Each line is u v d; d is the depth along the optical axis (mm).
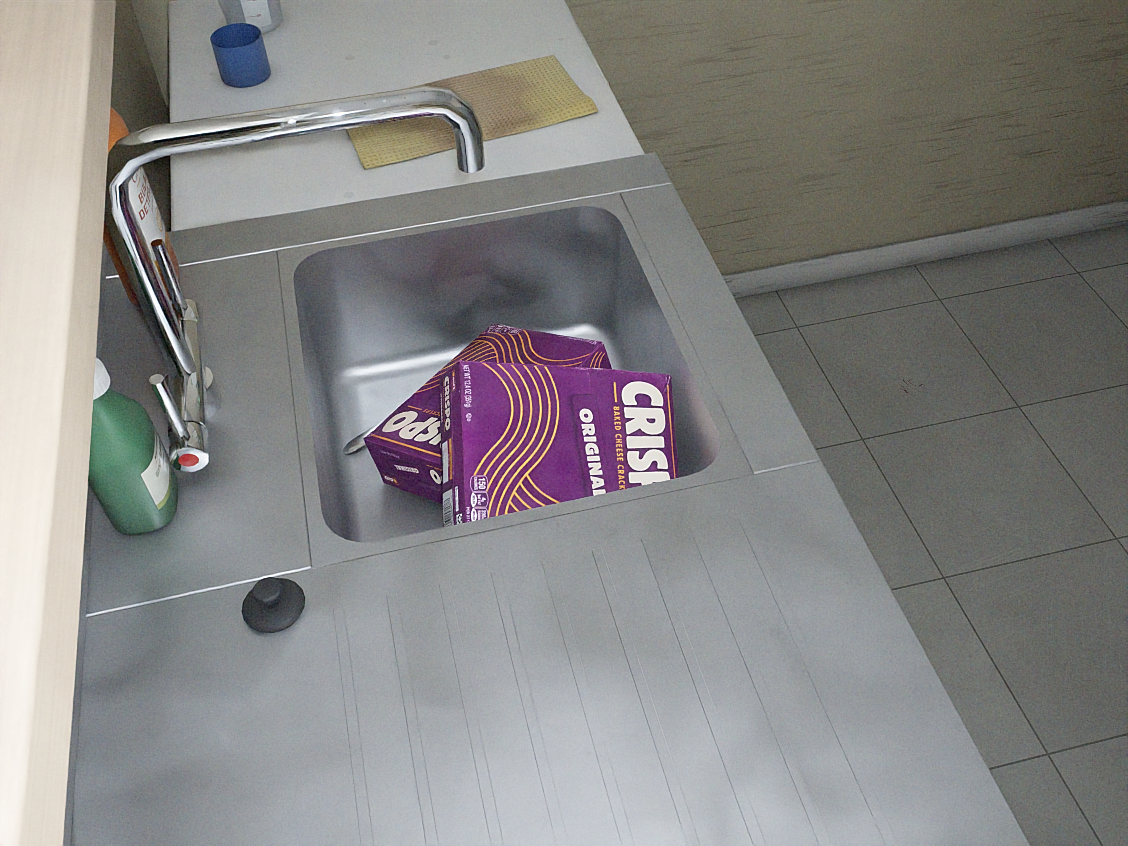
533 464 926
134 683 763
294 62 1427
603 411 972
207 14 1519
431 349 1219
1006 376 2184
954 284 2376
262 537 846
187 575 823
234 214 1209
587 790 702
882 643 770
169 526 855
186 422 870
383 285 1137
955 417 2113
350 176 1253
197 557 834
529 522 849
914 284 2379
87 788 713
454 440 924
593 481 952
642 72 1904
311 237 1098
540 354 1092
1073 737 1667
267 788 709
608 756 716
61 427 226
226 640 784
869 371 2203
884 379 2187
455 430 924
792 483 869
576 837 682
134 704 752
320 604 803
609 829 685
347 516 1073
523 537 839
